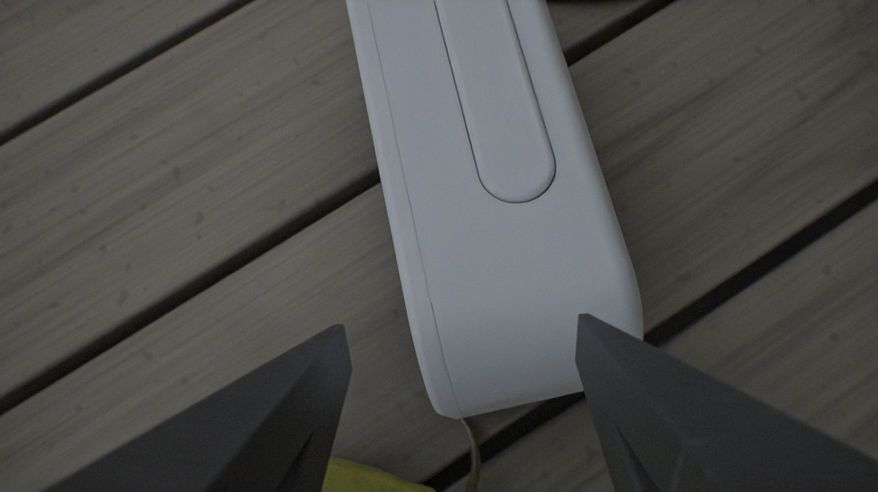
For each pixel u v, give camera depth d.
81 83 0.229
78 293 0.203
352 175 0.206
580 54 0.221
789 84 0.200
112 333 0.200
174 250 0.204
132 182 0.214
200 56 0.227
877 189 0.209
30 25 0.240
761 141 0.195
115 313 0.199
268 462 0.067
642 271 0.186
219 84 0.223
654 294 0.184
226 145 0.214
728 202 0.190
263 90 0.220
